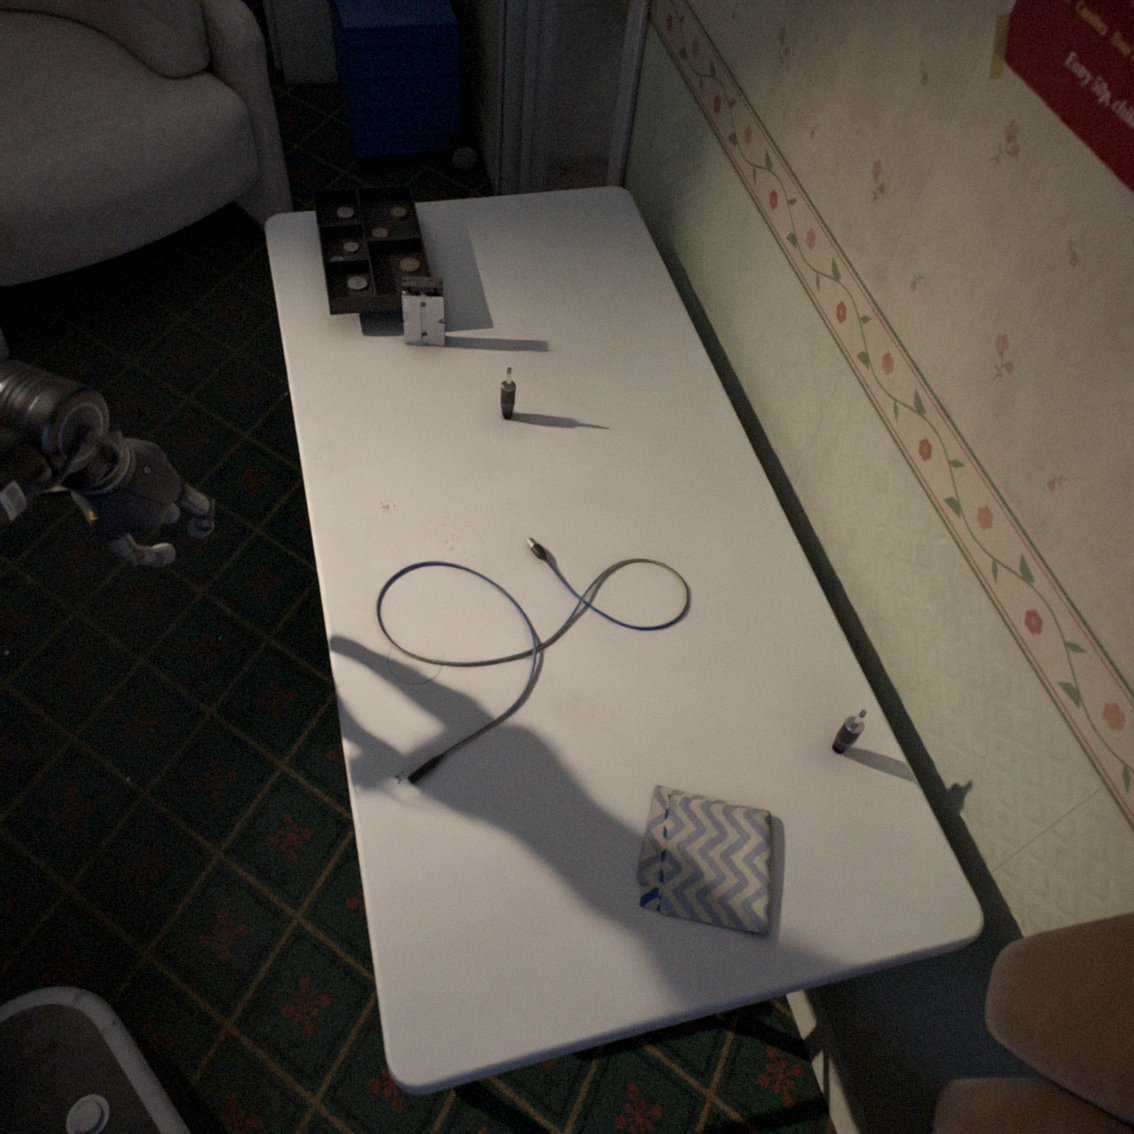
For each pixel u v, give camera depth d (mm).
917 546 1061
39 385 739
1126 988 688
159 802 1735
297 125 2928
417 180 2828
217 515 2098
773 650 1137
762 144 1255
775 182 1237
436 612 1130
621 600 1160
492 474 1256
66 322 2388
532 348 1395
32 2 2322
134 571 2002
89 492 835
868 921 968
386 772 1014
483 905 946
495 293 1455
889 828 1024
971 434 945
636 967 925
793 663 1129
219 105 2235
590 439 1304
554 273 1492
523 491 1243
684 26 1429
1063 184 793
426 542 1186
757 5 1217
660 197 1616
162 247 2572
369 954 1618
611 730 1062
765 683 1111
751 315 1358
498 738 1046
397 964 910
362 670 1080
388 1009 888
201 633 1933
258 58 2274
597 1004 904
